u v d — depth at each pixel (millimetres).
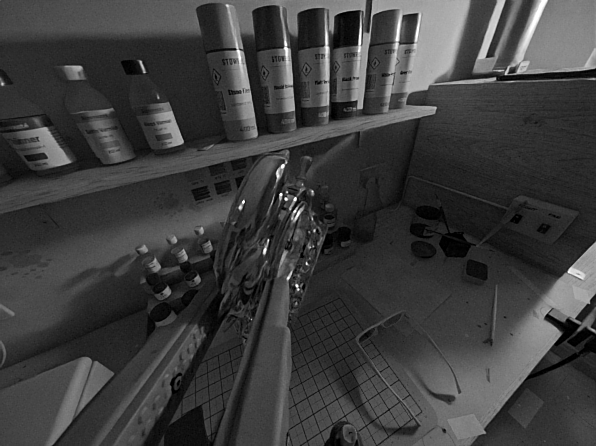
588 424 908
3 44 299
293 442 345
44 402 337
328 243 610
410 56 506
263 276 101
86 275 495
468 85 598
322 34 383
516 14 633
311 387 404
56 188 273
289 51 374
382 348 450
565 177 495
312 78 418
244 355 62
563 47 813
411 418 356
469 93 602
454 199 732
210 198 548
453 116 655
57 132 308
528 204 537
